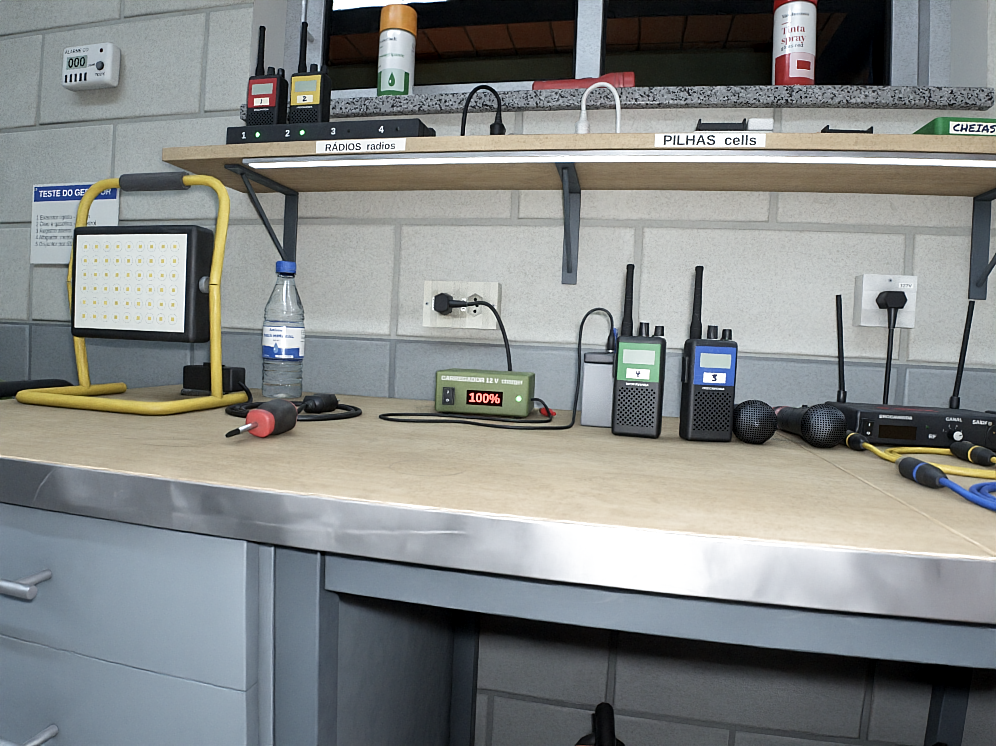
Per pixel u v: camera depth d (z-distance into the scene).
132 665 0.448
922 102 0.849
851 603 0.331
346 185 1.012
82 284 0.796
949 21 0.951
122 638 0.448
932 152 0.687
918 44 0.999
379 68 1.056
